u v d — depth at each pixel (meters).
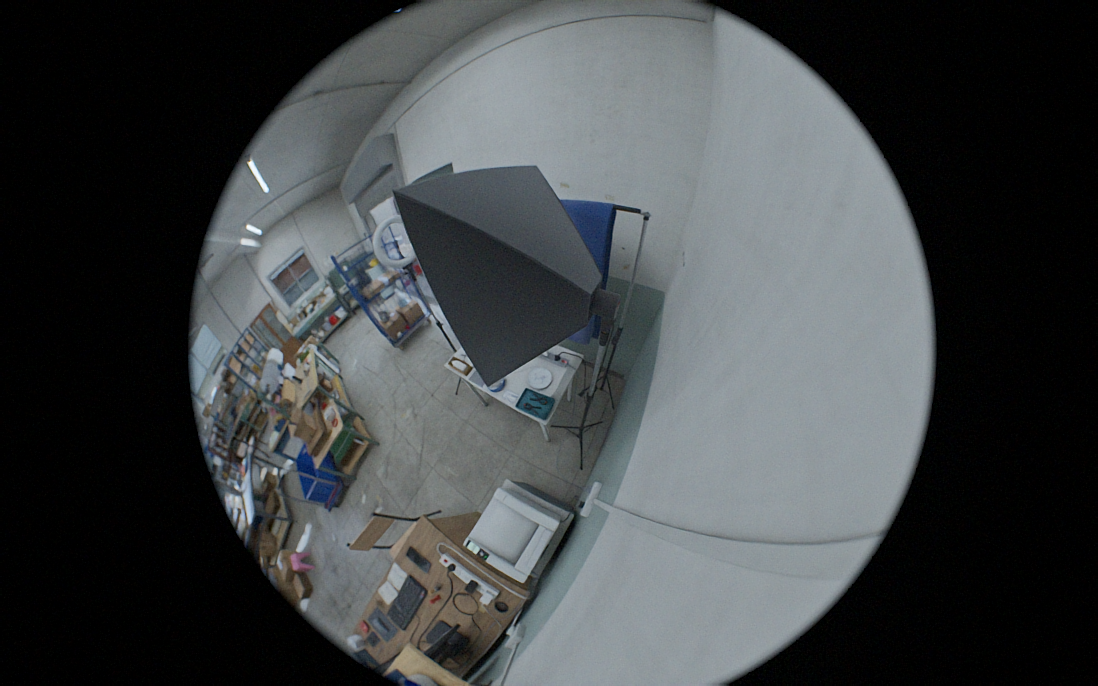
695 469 0.192
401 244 7.011
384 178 1.190
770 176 0.110
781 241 0.117
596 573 0.239
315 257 1.921
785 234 0.108
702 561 0.082
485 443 1.595
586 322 0.516
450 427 1.673
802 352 0.085
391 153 0.908
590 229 0.809
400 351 2.337
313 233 1.633
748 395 0.150
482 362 0.610
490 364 0.622
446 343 2.423
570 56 0.274
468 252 0.332
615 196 0.864
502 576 0.485
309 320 1.986
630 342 1.617
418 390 1.931
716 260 0.341
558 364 1.267
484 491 1.305
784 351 0.109
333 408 1.099
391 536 0.841
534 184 0.444
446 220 0.273
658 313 1.198
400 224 5.692
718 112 0.226
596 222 0.772
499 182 0.362
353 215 2.219
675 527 0.149
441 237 0.296
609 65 0.285
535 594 0.488
